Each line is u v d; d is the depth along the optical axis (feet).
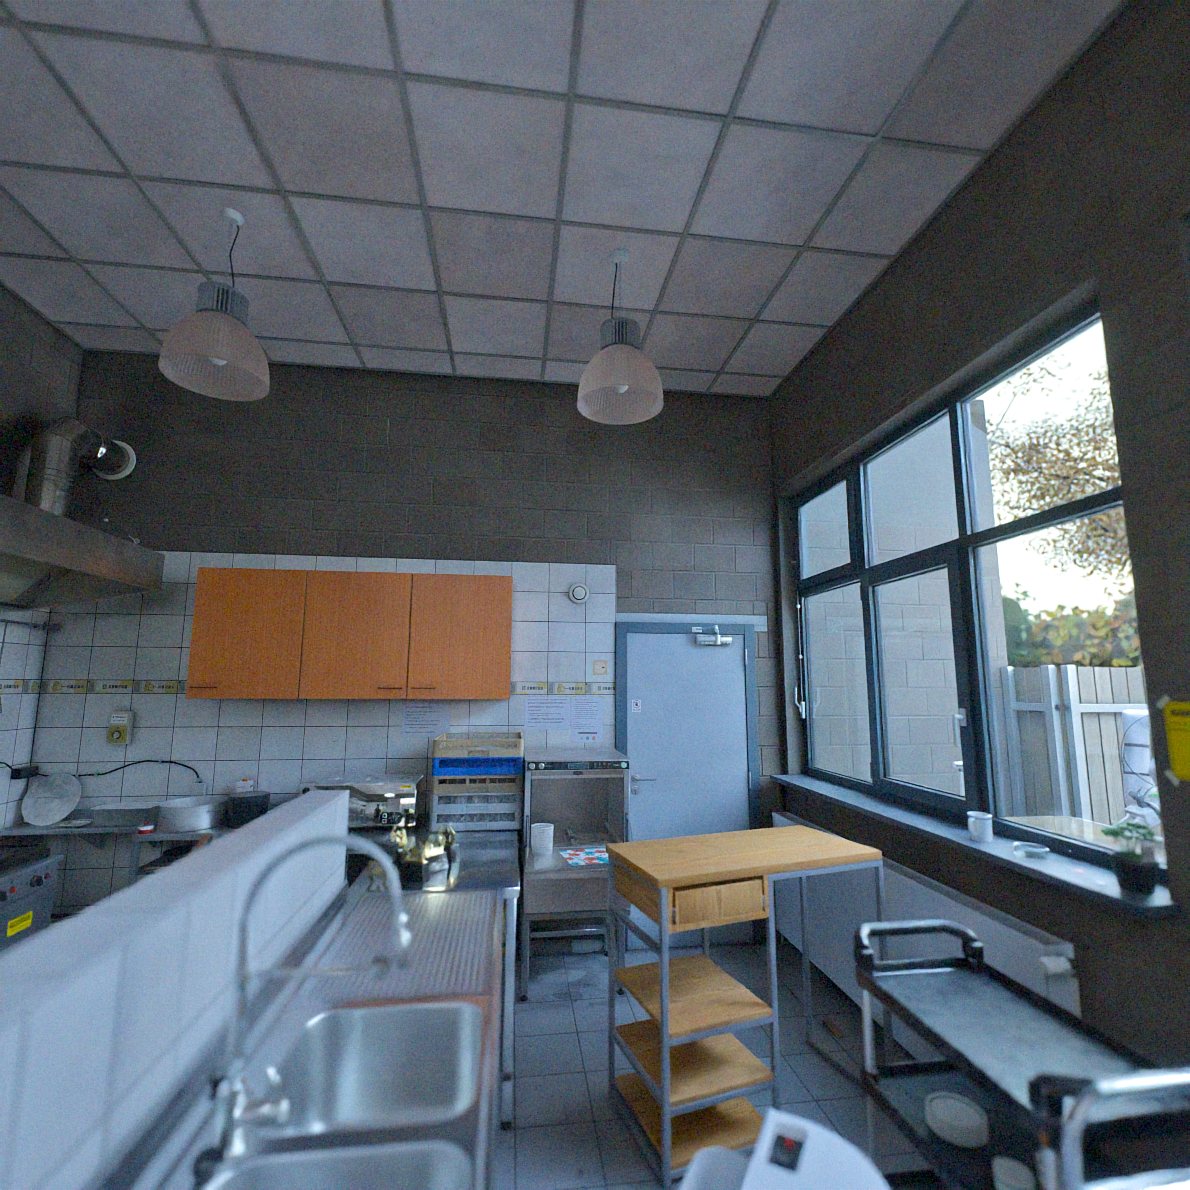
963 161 8.051
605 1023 9.818
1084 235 6.585
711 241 9.530
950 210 8.655
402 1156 3.400
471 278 10.430
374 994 5.056
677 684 13.402
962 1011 5.499
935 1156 4.953
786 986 11.060
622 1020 9.907
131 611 12.118
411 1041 4.854
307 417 13.151
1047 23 6.376
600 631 13.353
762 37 6.501
